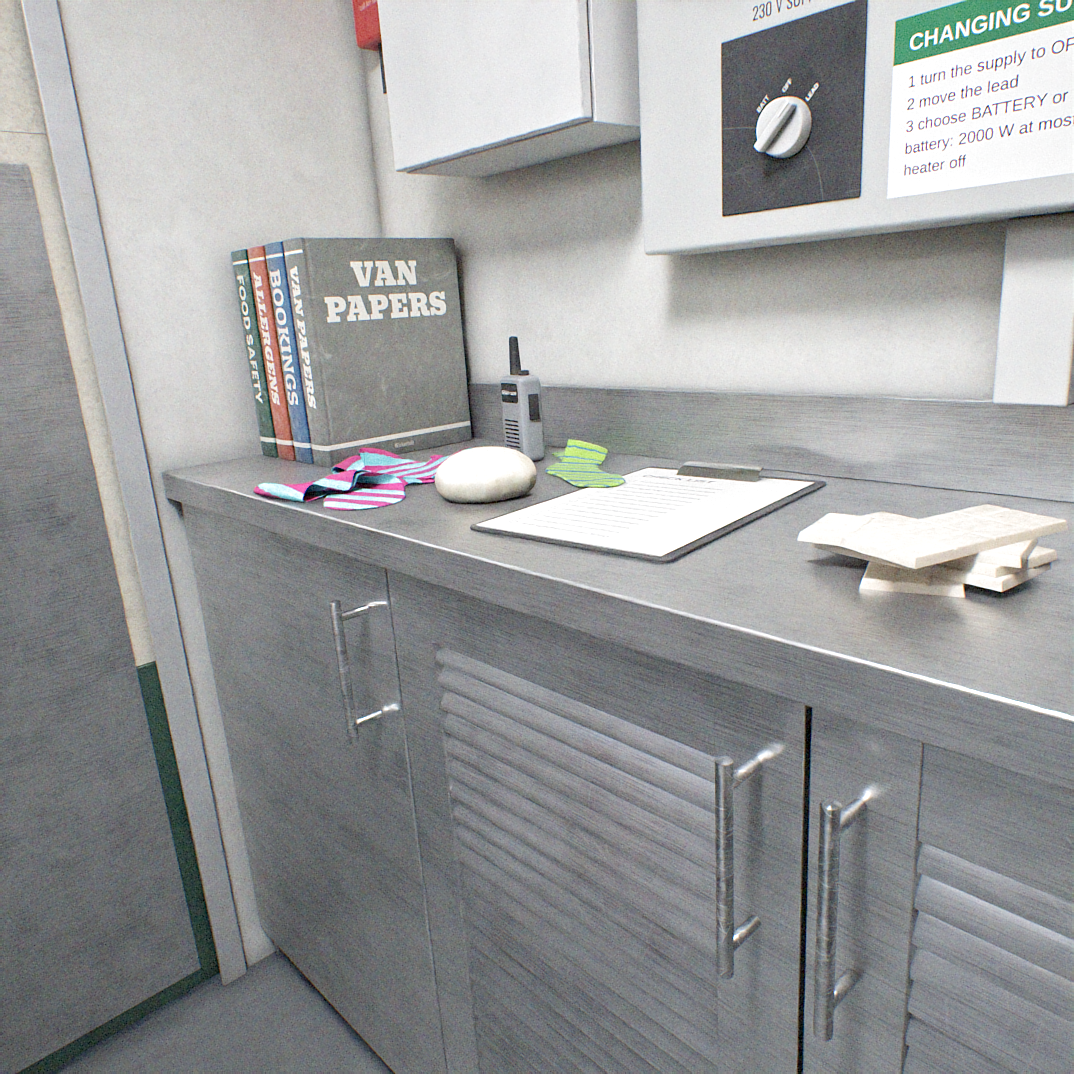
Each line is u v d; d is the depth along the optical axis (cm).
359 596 92.5
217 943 142.6
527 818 79.1
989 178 68.0
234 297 128.9
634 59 92.2
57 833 123.3
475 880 89.6
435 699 85.8
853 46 73.1
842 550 63.3
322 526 90.7
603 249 109.9
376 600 89.9
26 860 120.9
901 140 72.1
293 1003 140.3
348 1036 133.1
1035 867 44.5
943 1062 51.8
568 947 79.6
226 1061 130.1
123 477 120.8
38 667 118.1
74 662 121.3
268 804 130.2
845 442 90.2
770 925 59.3
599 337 113.9
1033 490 77.8
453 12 98.7
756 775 57.0
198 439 128.5
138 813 131.1
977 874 47.7
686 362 104.4
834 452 91.4
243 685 125.9
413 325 124.2
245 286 124.1
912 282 82.5
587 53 87.5
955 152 69.3
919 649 47.8
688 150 87.5
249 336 126.8
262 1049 131.8
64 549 118.1
